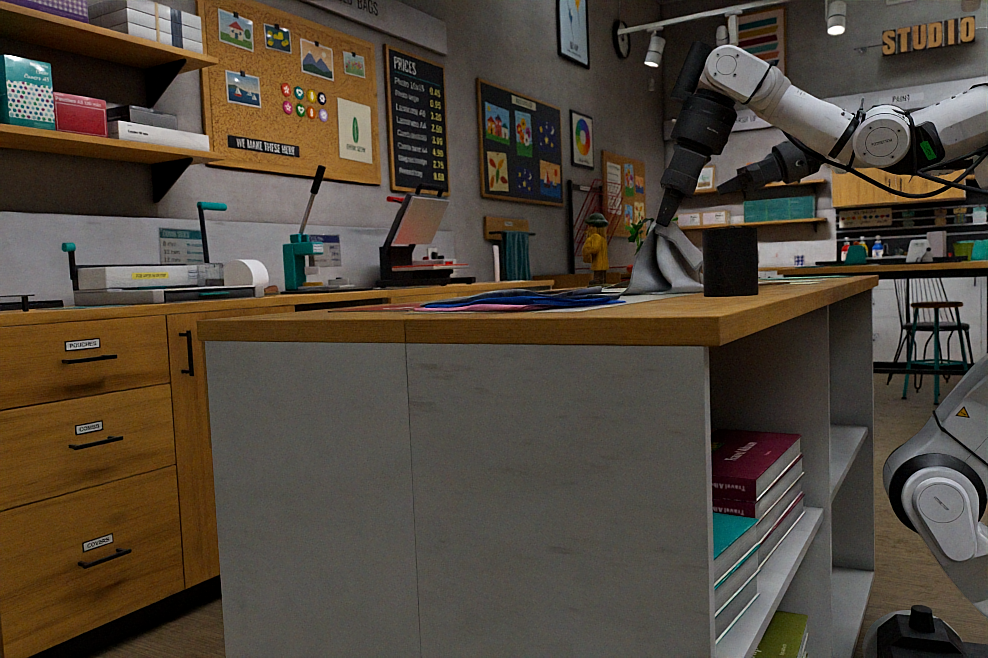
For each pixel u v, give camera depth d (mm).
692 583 738
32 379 1867
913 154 1152
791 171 1667
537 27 5529
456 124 4639
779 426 1451
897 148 1156
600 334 766
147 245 2857
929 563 2435
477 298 953
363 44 3886
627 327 751
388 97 4053
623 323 753
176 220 2963
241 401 1033
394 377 900
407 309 1068
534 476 816
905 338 5777
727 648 919
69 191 2624
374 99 3958
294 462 992
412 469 897
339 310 1134
